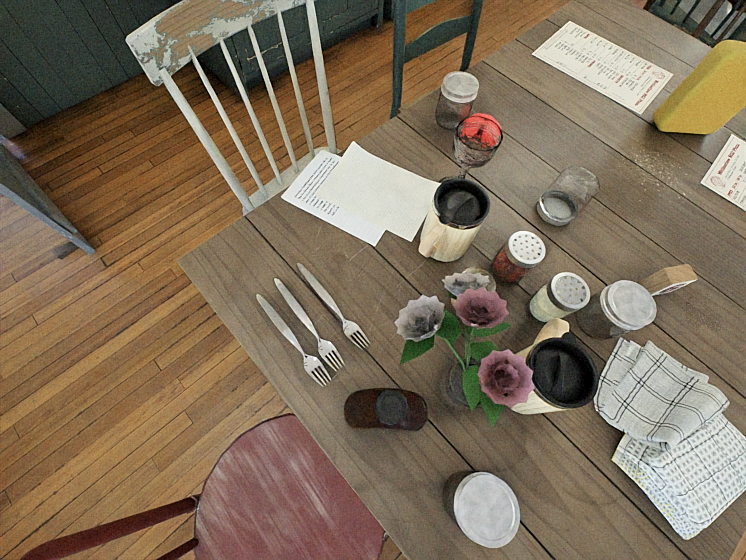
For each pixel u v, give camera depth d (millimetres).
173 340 1313
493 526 400
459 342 582
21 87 1591
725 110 729
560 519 485
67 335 1307
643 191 725
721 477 475
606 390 556
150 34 613
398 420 331
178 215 1534
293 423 799
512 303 613
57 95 1706
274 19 1642
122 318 1340
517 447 520
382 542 718
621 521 486
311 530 720
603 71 874
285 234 653
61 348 1287
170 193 1580
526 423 534
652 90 852
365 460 506
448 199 558
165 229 1504
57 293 1372
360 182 705
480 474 424
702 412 501
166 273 1422
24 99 1629
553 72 868
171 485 1125
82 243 1370
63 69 1652
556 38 922
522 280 632
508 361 388
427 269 633
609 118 809
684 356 585
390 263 636
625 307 516
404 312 436
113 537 551
